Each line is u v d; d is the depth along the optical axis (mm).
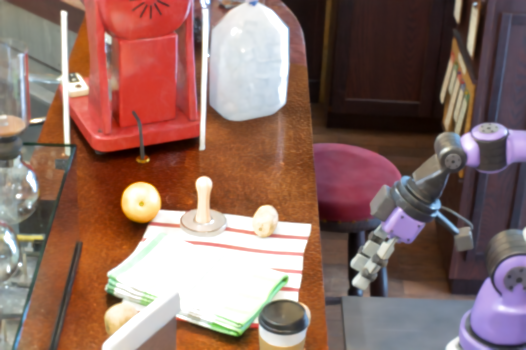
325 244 3798
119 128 2087
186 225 1866
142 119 2095
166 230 1867
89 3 2011
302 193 1997
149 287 1687
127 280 1691
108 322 1590
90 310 1667
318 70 4664
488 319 1574
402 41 4311
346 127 4541
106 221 1883
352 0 4226
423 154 4390
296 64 2478
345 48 4317
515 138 1467
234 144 2142
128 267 1723
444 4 4234
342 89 4397
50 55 2905
